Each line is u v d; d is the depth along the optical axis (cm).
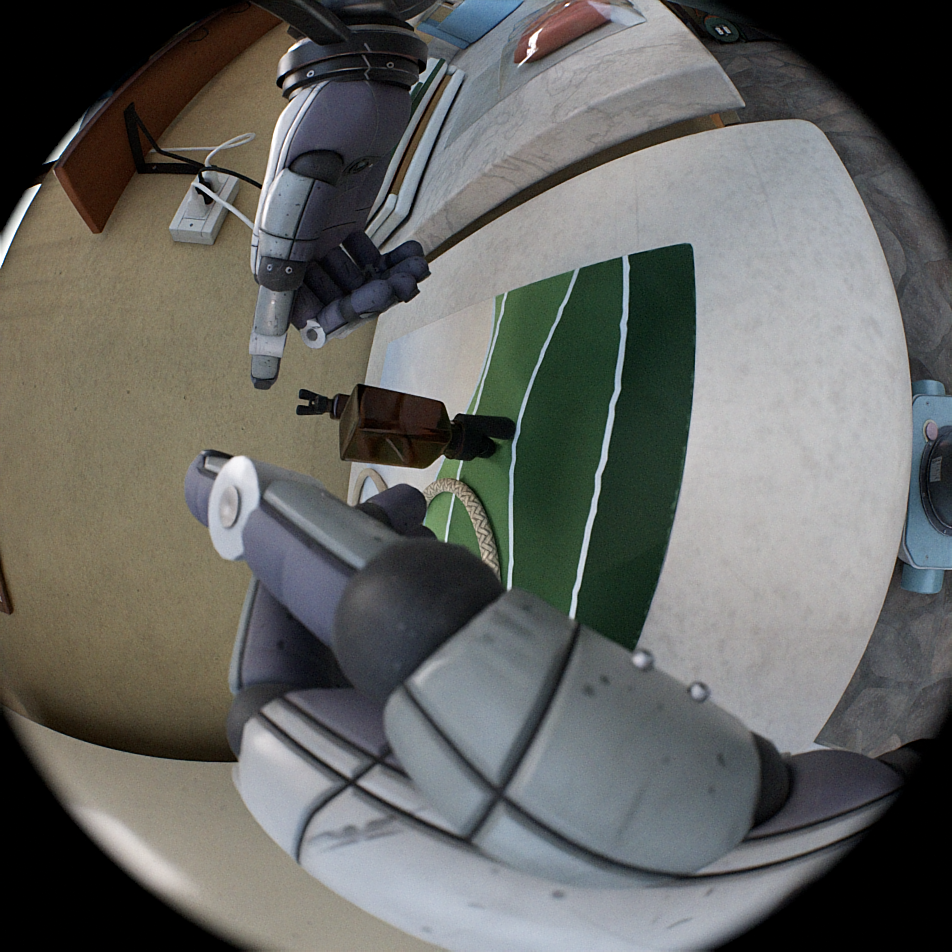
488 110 21.4
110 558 33.2
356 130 8.0
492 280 23.1
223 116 25.6
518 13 19.9
